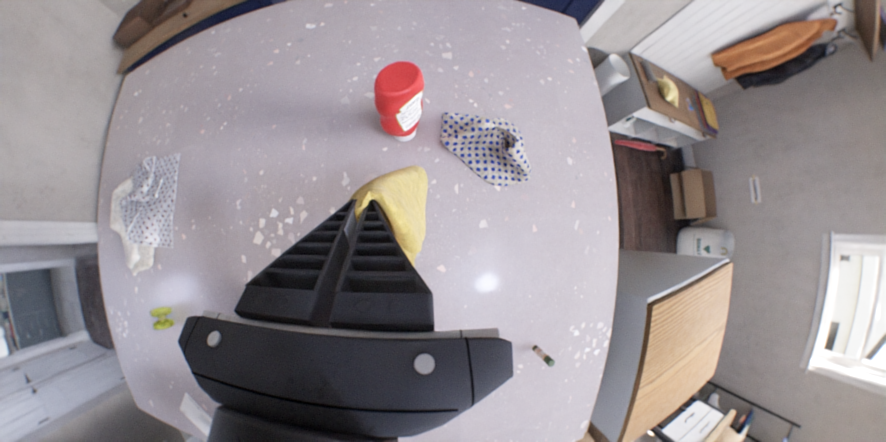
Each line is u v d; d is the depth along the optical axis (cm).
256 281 7.5
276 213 35.1
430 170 38.0
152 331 30.4
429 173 38.0
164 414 29.9
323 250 9.5
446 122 37.6
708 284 49.3
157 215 29.8
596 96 41.9
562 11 67.8
